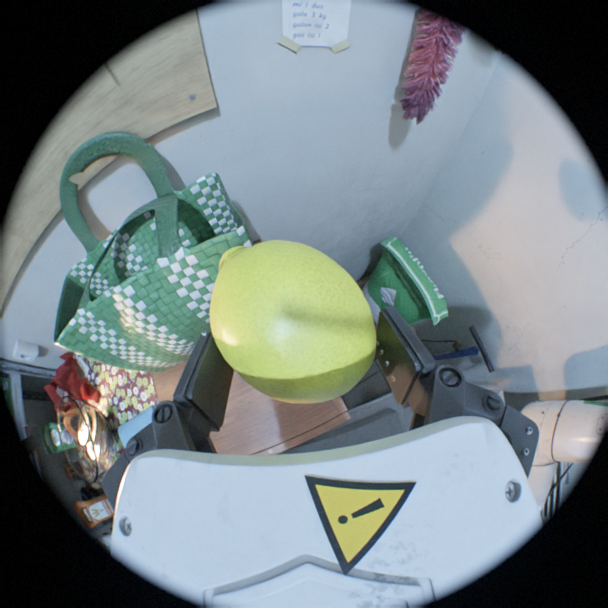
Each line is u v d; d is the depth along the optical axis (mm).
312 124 257
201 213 258
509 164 279
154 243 252
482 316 641
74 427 210
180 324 222
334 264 82
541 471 103
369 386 1114
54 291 186
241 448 324
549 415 145
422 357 61
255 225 440
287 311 64
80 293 195
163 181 193
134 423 298
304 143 291
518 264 408
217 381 81
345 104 232
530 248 343
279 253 72
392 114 271
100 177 137
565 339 274
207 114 167
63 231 140
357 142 328
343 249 787
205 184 223
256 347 64
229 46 83
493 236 464
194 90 119
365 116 267
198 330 258
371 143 341
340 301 71
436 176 549
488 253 513
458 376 55
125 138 115
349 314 72
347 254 850
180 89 107
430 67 118
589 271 157
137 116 104
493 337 608
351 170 405
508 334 526
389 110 260
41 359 229
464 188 479
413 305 749
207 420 66
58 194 90
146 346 234
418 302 729
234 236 170
